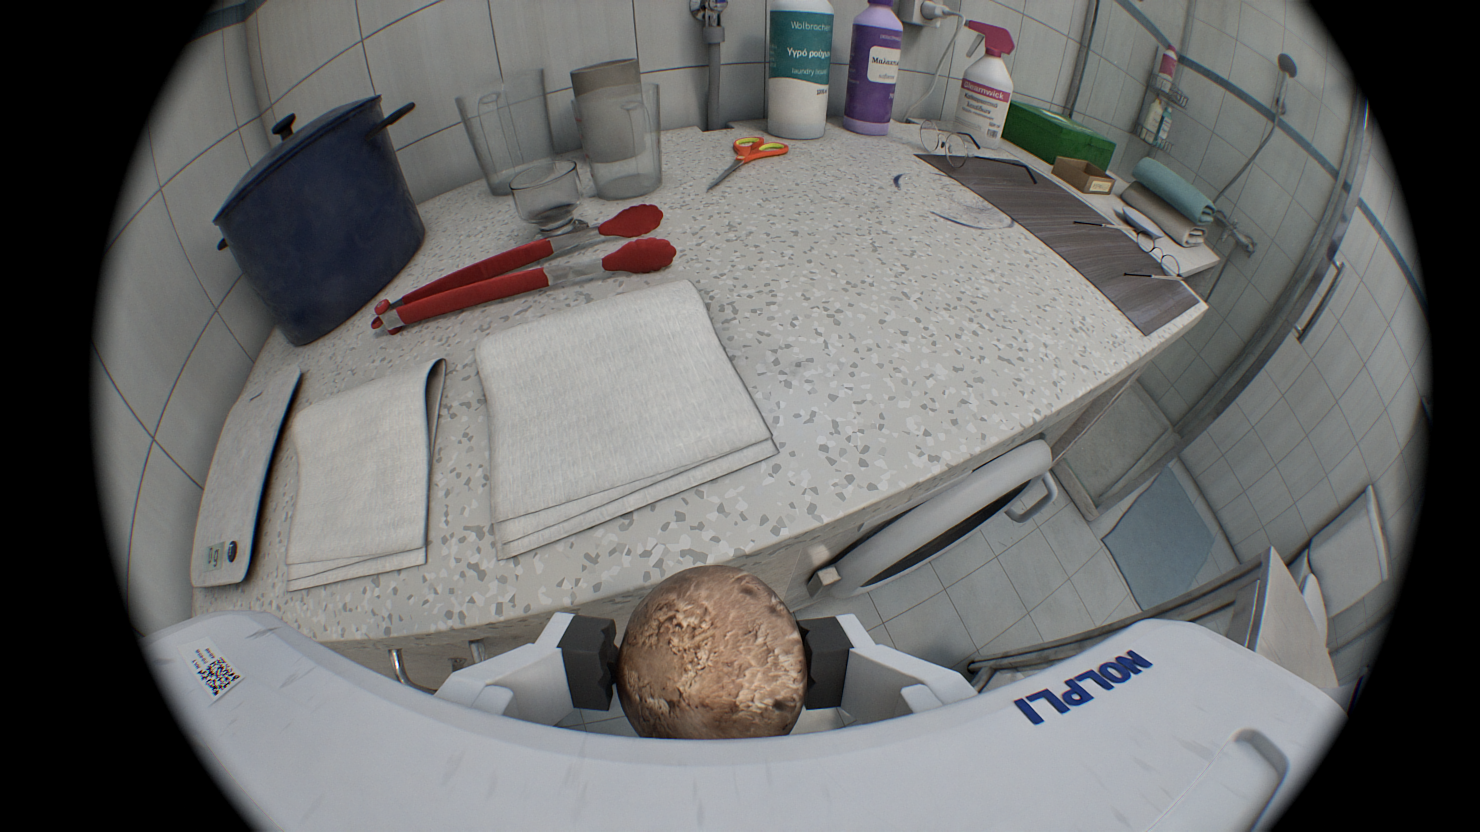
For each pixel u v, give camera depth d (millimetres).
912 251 322
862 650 74
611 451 193
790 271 296
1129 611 826
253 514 125
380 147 248
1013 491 645
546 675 62
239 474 138
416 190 438
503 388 206
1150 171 442
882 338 252
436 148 411
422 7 242
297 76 178
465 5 277
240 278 209
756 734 60
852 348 246
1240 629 155
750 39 479
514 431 197
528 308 271
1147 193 480
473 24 305
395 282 312
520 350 211
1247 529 785
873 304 274
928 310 272
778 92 465
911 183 425
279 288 197
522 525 167
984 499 444
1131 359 250
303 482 159
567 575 157
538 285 273
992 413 216
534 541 164
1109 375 238
